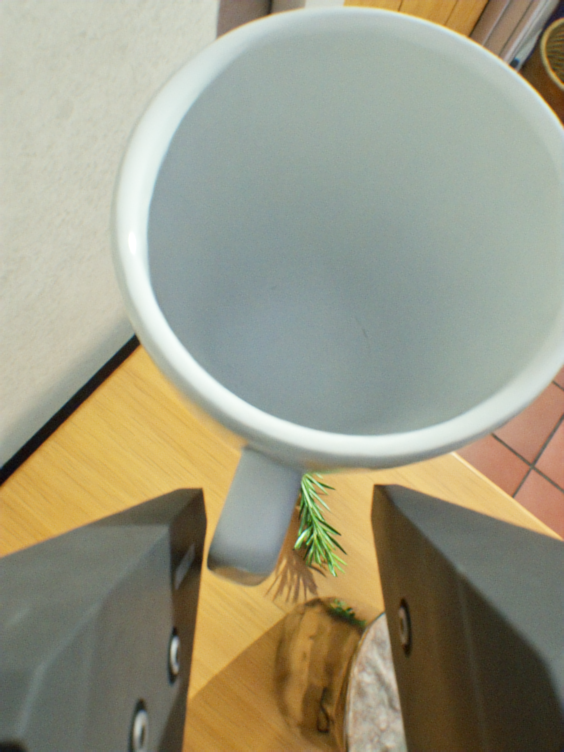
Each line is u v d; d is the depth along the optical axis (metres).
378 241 0.175
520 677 0.050
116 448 0.487
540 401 1.419
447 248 0.154
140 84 0.306
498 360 0.123
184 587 0.108
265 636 0.462
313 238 0.183
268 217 0.171
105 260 0.407
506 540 0.081
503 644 0.054
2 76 0.230
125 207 0.102
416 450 0.096
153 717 0.082
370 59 0.120
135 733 0.071
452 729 0.072
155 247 0.124
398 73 0.122
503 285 0.133
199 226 0.151
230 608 0.464
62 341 0.438
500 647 0.055
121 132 0.321
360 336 0.199
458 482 0.522
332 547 0.466
